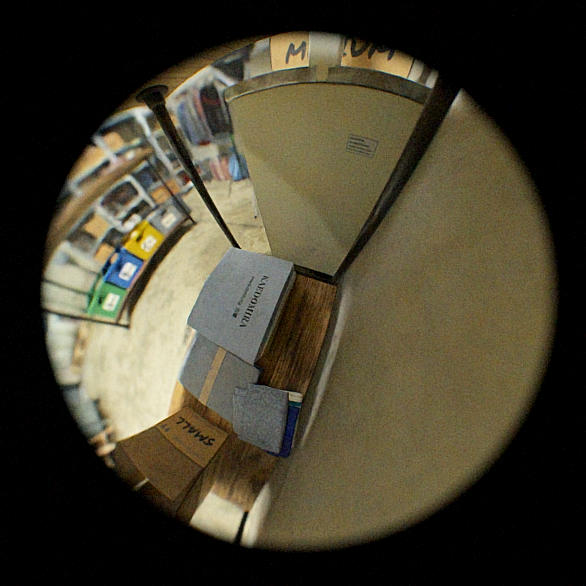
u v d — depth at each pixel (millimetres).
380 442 74
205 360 341
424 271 124
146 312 628
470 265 58
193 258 836
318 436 199
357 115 91
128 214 872
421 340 102
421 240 136
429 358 82
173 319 624
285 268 367
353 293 411
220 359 347
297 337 430
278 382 364
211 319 300
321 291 504
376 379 148
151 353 507
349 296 445
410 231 165
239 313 309
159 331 580
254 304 320
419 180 132
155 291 708
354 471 67
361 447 90
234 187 1422
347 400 189
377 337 195
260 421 261
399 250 195
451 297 77
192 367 325
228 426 278
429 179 106
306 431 271
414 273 144
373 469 53
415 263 145
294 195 313
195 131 644
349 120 104
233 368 339
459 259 71
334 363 346
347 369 253
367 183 210
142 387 389
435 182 95
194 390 290
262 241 885
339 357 329
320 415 255
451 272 80
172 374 477
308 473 126
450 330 69
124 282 496
